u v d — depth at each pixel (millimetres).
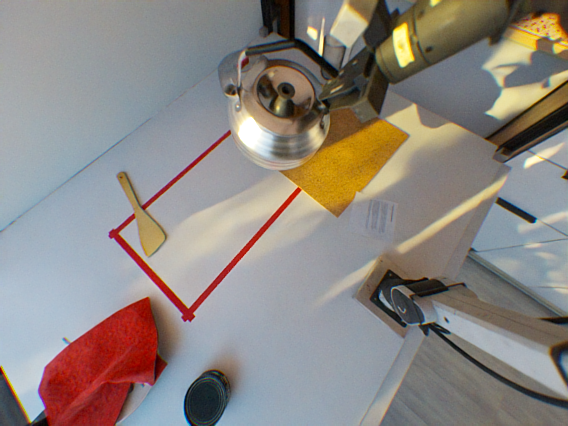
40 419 409
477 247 1146
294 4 991
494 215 923
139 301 478
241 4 710
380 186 587
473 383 1039
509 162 725
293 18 1039
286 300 486
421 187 583
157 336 443
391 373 433
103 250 540
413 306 313
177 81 697
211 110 707
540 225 820
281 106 302
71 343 443
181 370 442
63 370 422
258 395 423
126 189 596
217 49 740
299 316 473
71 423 393
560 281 956
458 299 287
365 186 588
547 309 1148
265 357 446
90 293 503
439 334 335
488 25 154
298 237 540
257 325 469
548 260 915
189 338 463
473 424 983
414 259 512
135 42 549
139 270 520
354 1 165
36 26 413
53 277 519
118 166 634
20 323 483
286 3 1018
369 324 464
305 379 431
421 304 302
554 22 611
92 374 424
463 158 613
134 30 533
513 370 1054
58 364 429
